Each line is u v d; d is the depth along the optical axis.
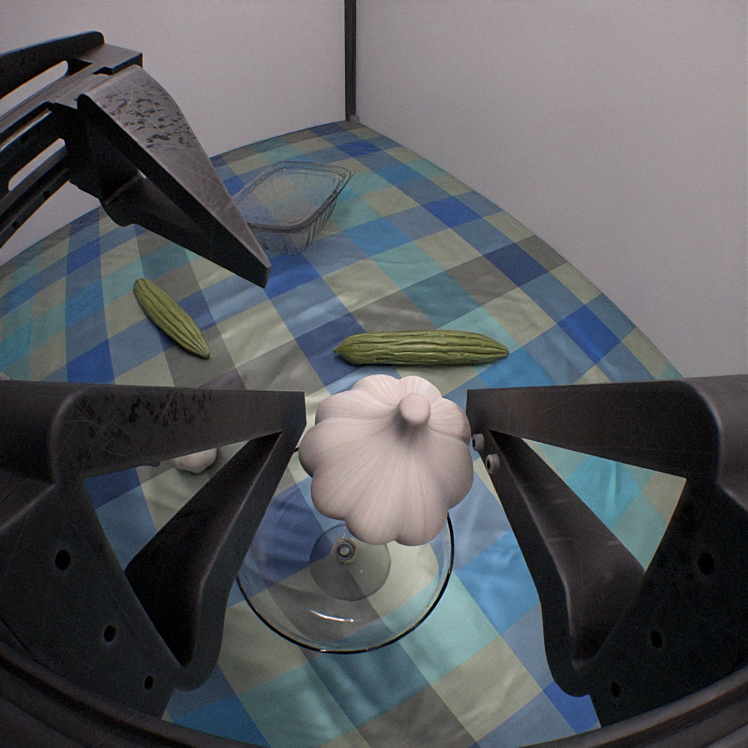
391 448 0.075
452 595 0.279
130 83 0.065
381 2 0.483
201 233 0.090
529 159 0.471
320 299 0.451
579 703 0.213
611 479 0.332
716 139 0.225
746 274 0.266
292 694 0.228
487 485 0.333
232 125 0.659
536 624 0.260
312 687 0.233
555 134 0.407
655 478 0.330
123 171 0.096
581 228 0.459
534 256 0.514
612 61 0.272
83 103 0.061
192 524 0.060
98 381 0.382
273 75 0.611
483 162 0.553
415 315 0.440
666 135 0.275
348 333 0.424
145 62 0.444
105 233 0.549
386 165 0.650
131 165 0.097
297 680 0.236
